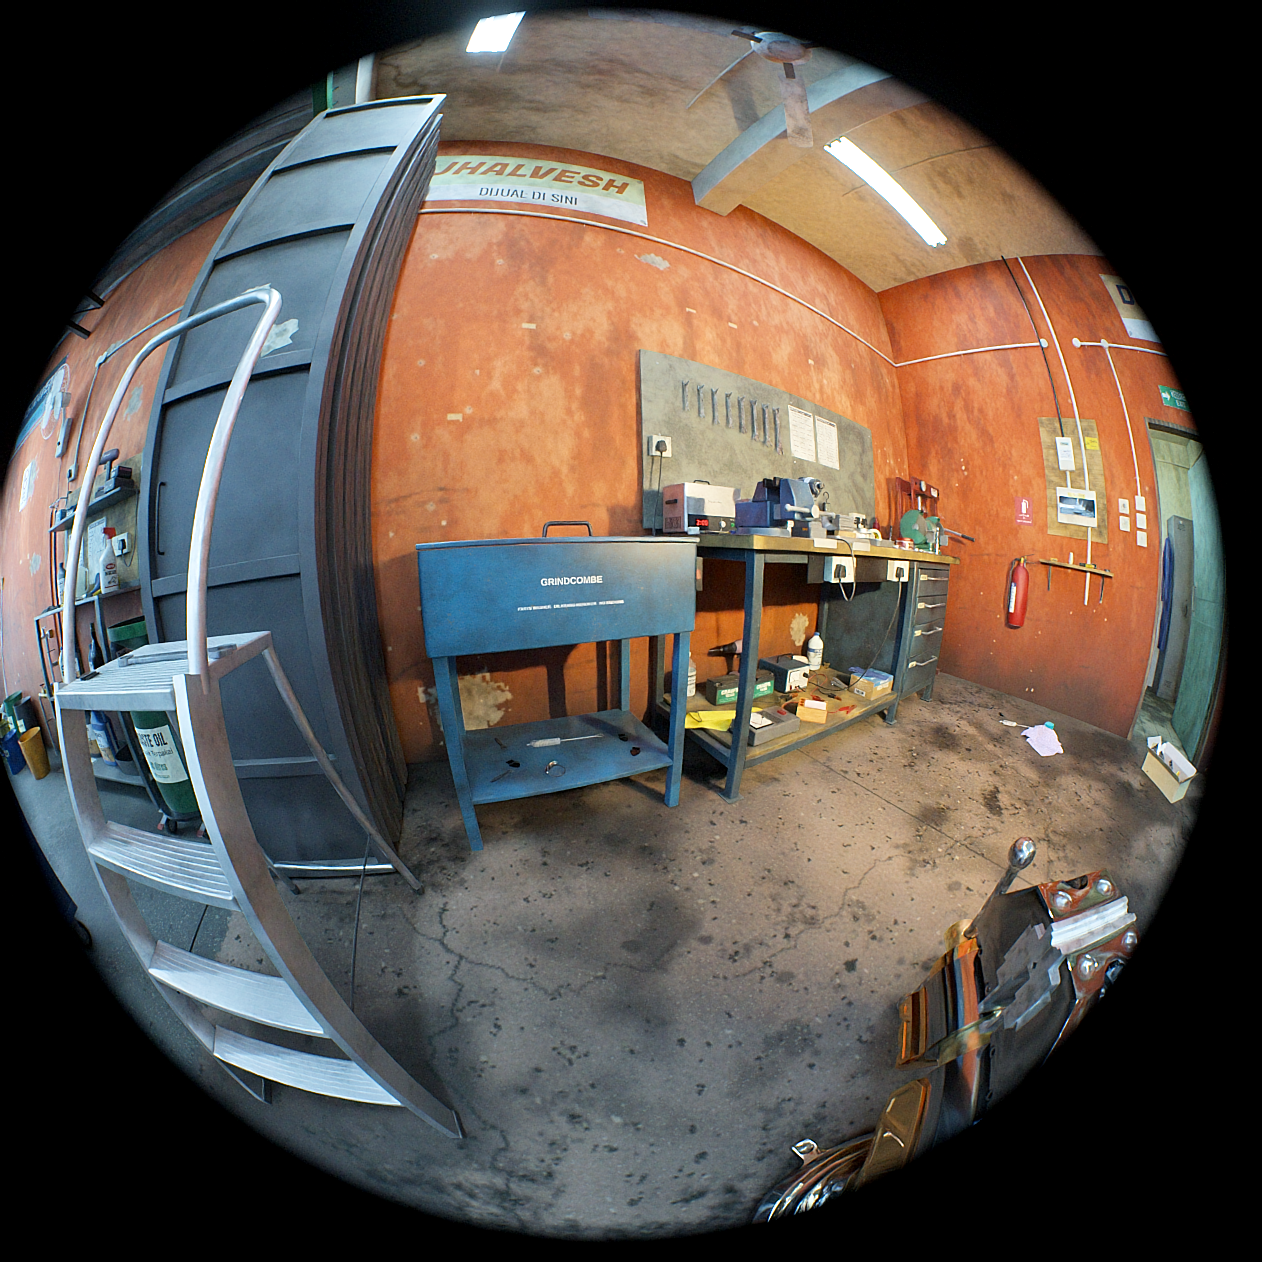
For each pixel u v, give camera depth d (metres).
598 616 0.957
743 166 0.858
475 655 1.434
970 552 1.923
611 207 1.150
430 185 0.804
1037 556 1.386
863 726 1.630
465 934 0.671
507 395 1.270
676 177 1.178
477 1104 0.238
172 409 0.371
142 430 0.587
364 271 0.580
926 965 0.403
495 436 1.292
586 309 1.282
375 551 1.218
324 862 0.737
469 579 0.825
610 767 1.135
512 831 1.076
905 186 0.588
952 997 0.180
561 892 0.841
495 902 0.788
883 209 0.916
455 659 1.279
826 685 1.757
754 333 1.588
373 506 1.181
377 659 1.138
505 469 1.334
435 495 1.260
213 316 0.196
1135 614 0.612
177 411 0.383
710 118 0.598
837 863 0.837
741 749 1.172
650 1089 0.302
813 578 1.138
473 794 0.973
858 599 1.828
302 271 0.434
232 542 0.554
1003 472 1.520
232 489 0.528
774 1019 0.422
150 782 0.633
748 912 0.736
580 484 1.450
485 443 1.285
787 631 2.024
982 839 0.702
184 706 0.186
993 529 1.704
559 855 0.982
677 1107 0.254
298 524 0.604
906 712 1.706
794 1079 0.261
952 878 0.621
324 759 0.505
